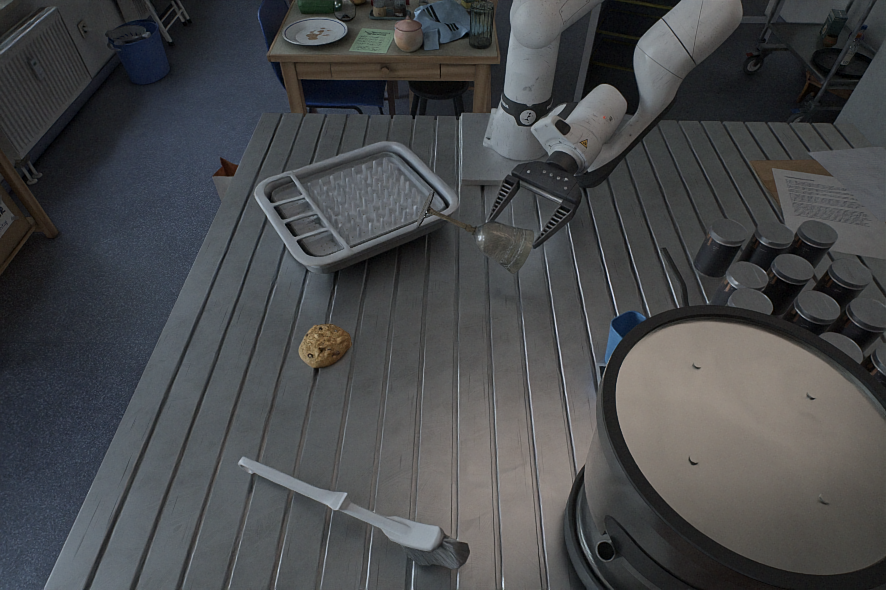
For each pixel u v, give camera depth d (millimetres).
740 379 529
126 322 2152
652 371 534
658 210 1230
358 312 1026
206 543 749
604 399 504
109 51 3503
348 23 2275
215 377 927
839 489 457
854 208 1231
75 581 716
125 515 773
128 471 816
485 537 757
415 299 1047
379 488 802
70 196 2671
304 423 881
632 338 551
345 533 759
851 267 974
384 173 1199
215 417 877
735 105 3297
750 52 3478
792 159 1371
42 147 2907
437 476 815
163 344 972
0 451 1790
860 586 401
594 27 2860
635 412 504
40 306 2203
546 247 1147
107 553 740
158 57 3387
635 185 1295
